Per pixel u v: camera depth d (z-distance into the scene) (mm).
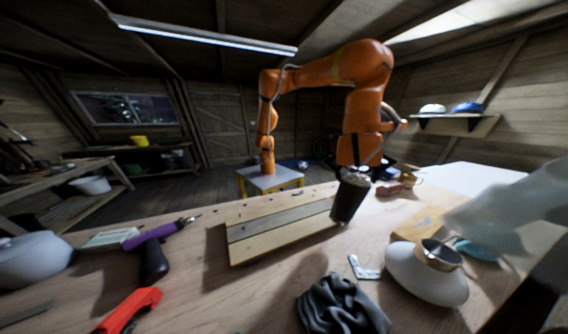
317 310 269
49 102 1828
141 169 2399
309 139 3682
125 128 2286
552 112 1065
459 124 1472
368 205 602
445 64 1506
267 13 894
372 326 235
